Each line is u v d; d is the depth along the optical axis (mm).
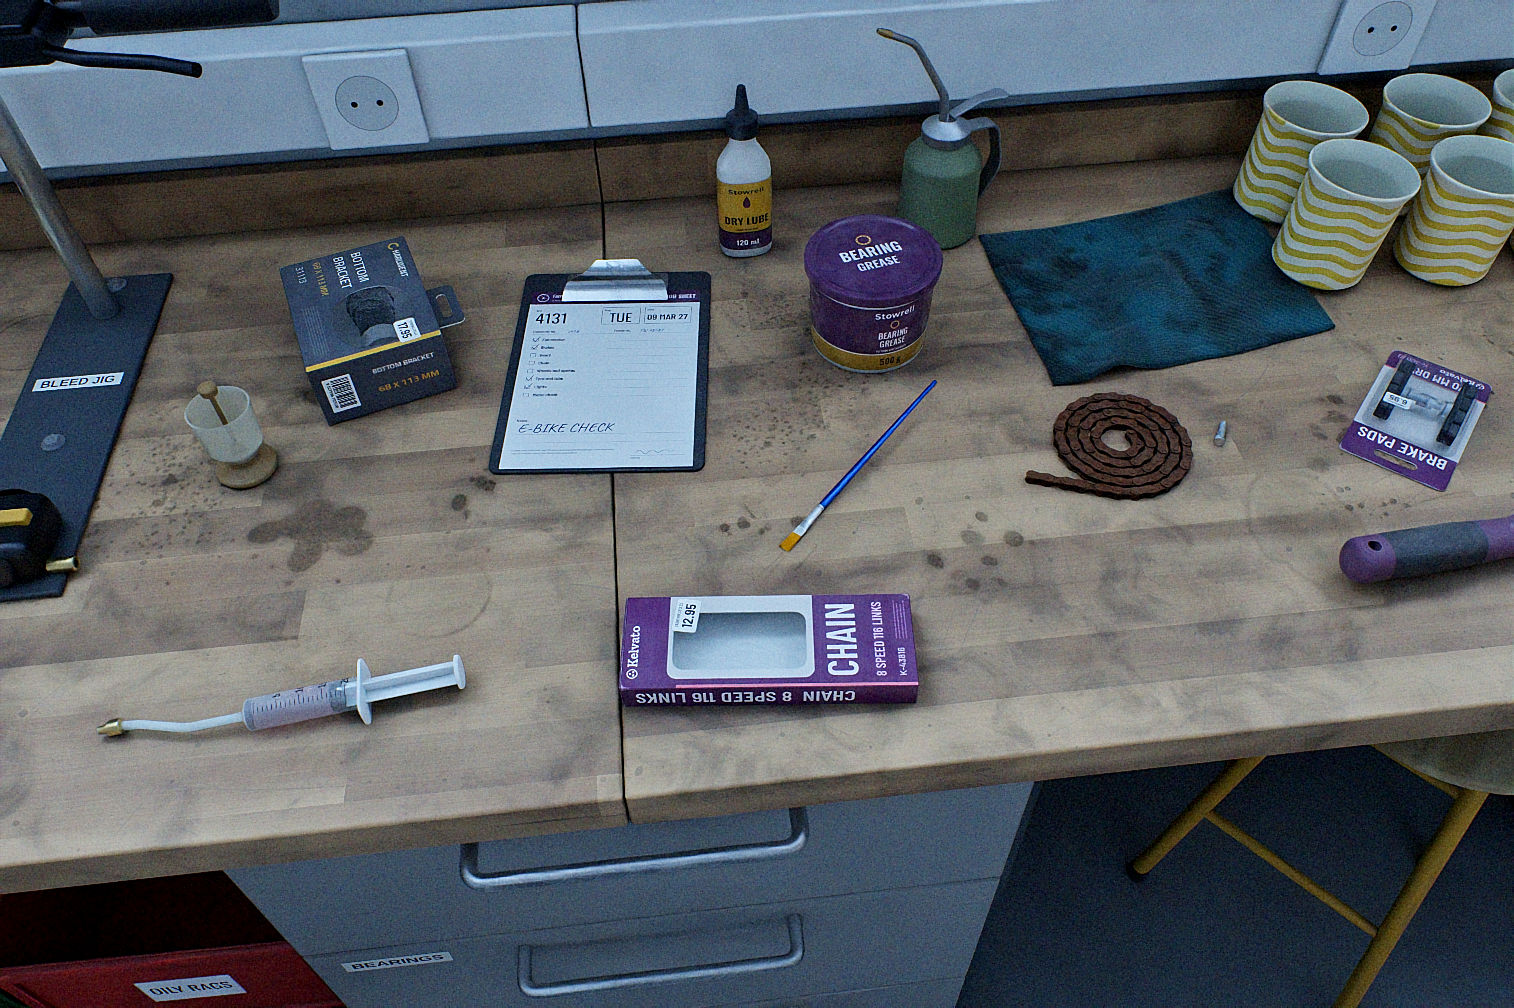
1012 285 1013
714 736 733
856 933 995
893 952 1042
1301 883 1372
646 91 992
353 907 844
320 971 929
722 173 987
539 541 840
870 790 735
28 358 980
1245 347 957
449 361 924
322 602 808
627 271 1021
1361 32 1013
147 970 1192
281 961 1222
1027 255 1043
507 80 971
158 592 816
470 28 952
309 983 1277
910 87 1017
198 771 724
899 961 1062
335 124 975
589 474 882
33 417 925
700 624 789
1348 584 802
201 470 892
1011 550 826
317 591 814
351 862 788
